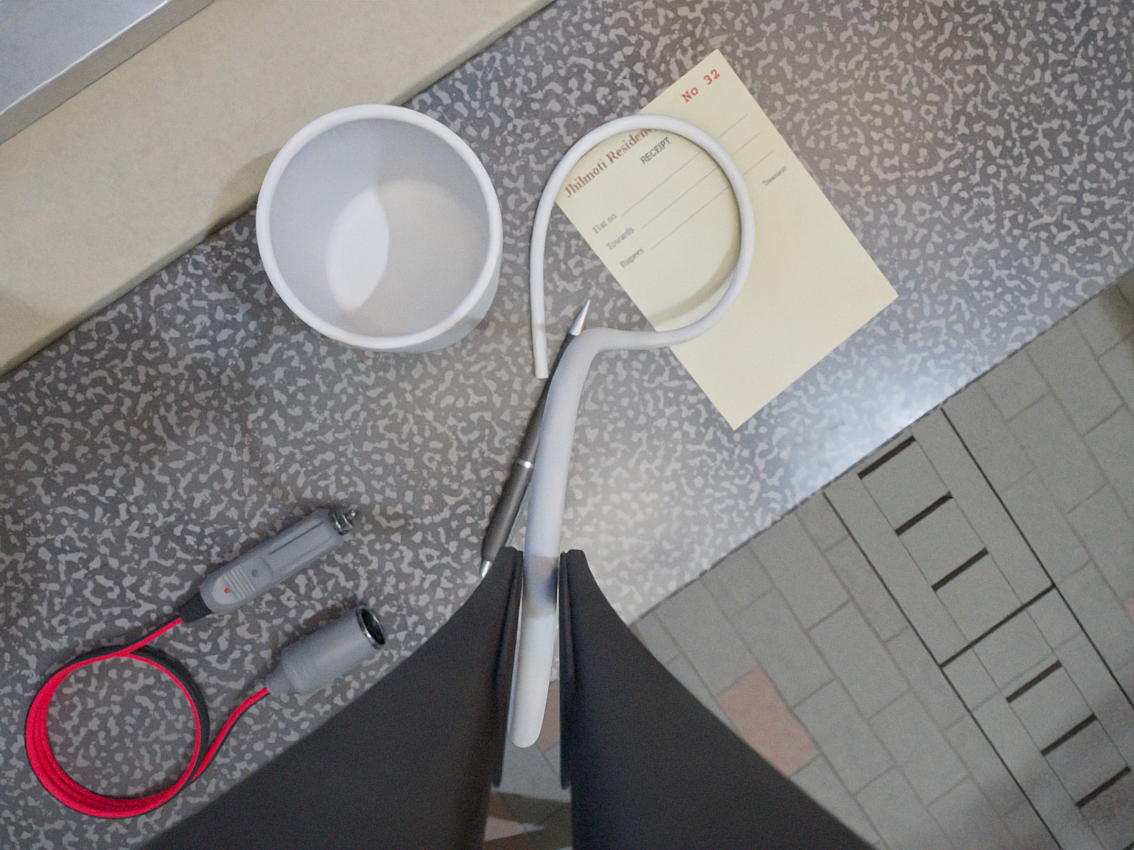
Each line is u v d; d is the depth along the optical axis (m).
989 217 0.400
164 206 0.362
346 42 0.363
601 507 0.395
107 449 0.375
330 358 0.380
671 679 0.092
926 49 0.392
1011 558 1.446
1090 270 0.406
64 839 0.385
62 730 0.382
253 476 0.381
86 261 0.361
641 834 0.062
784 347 0.396
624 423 0.393
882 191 0.395
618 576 0.398
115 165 0.359
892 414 0.403
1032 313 0.405
